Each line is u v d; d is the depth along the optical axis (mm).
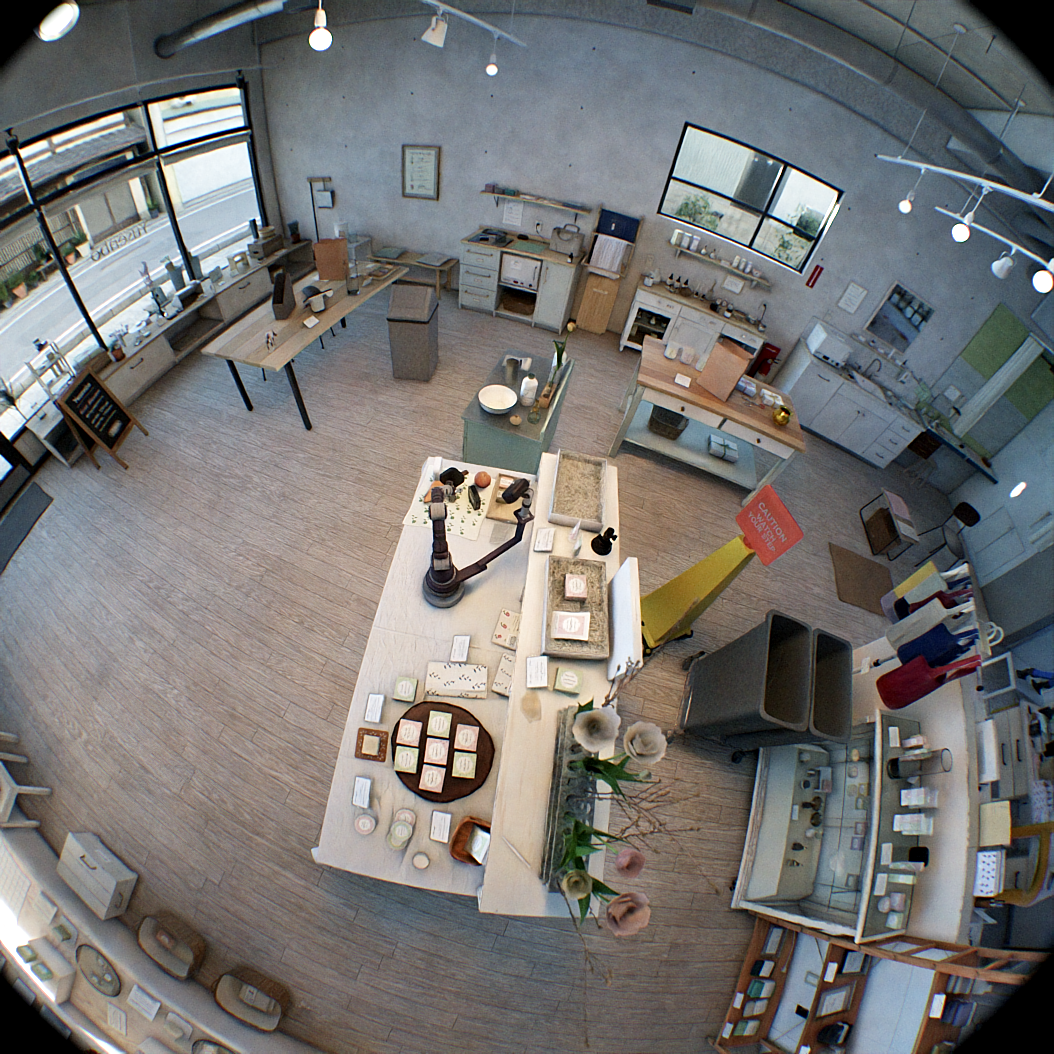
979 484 3314
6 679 1296
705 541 2777
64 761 1216
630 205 3111
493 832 941
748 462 3034
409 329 2905
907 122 1349
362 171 3396
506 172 3161
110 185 1783
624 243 3311
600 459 1732
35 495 2089
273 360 2227
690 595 1818
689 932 1322
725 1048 773
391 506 2591
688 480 3106
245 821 1404
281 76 2401
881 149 1698
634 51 1895
